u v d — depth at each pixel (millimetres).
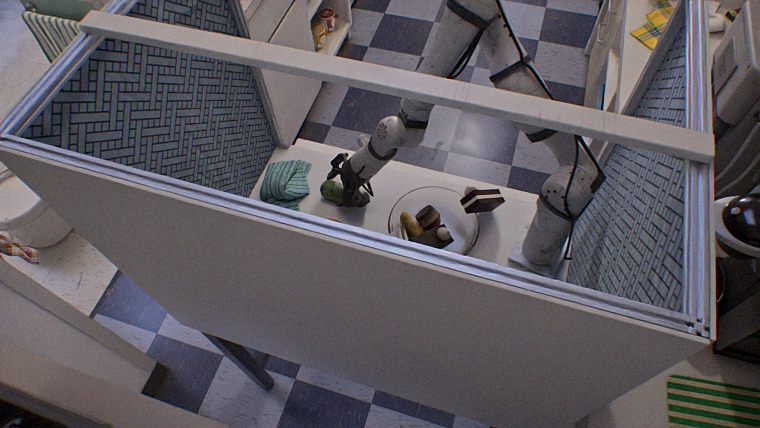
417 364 872
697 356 1148
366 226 1388
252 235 616
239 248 668
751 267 1092
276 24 1935
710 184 581
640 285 727
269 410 1871
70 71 737
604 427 1078
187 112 1070
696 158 594
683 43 804
